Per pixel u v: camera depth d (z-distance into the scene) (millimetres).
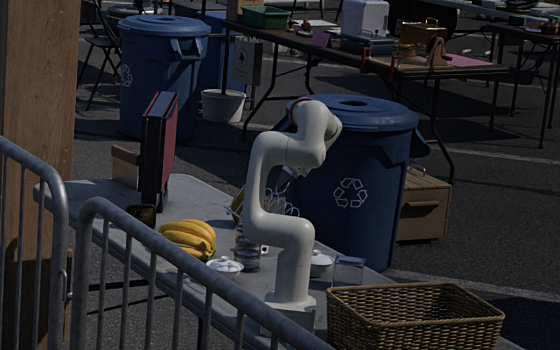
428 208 6402
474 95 10261
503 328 5385
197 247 3734
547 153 8449
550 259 6303
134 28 8143
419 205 6344
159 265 3684
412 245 6429
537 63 8705
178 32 8068
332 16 14356
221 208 4263
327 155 5818
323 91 10167
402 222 6374
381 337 2966
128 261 2897
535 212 7091
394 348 2990
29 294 4752
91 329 5190
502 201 7280
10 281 4710
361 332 3000
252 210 3204
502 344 3212
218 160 7917
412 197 6357
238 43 8872
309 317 3163
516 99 10173
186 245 3871
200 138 8459
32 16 4497
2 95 4560
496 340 3054
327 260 3624
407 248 6379
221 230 4029
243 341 3238
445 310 3257
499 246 6471
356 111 5820
